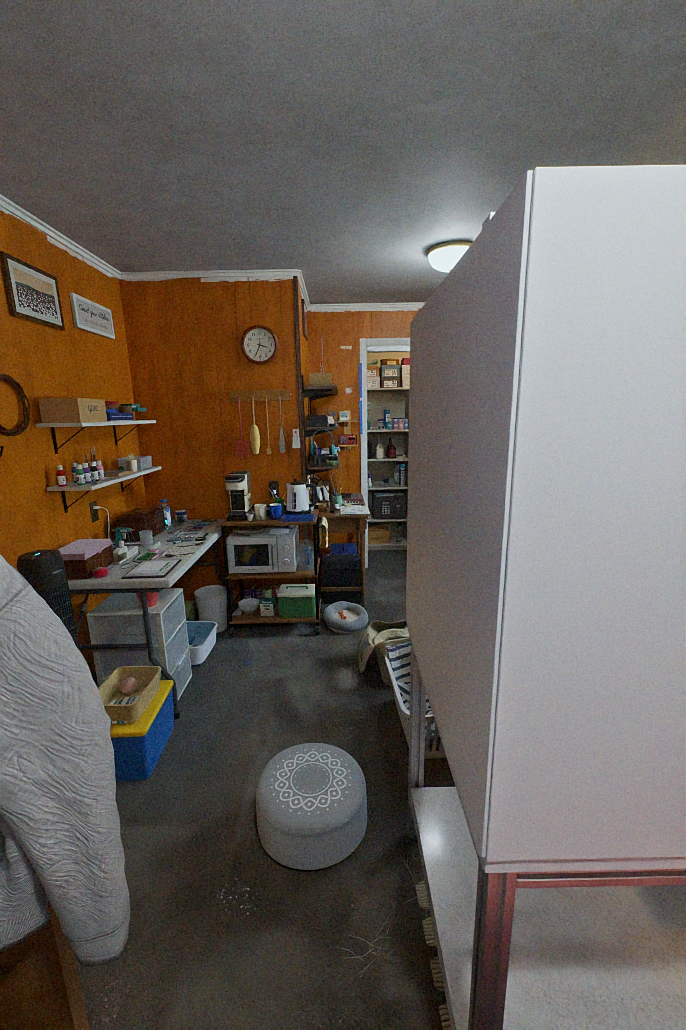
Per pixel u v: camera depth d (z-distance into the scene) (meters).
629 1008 0.926
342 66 1.182
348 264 2.750
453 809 1.398
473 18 1.045
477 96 1.304
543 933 1.062
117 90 1.254
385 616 3.252
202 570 3.297
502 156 1.614
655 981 0.969
